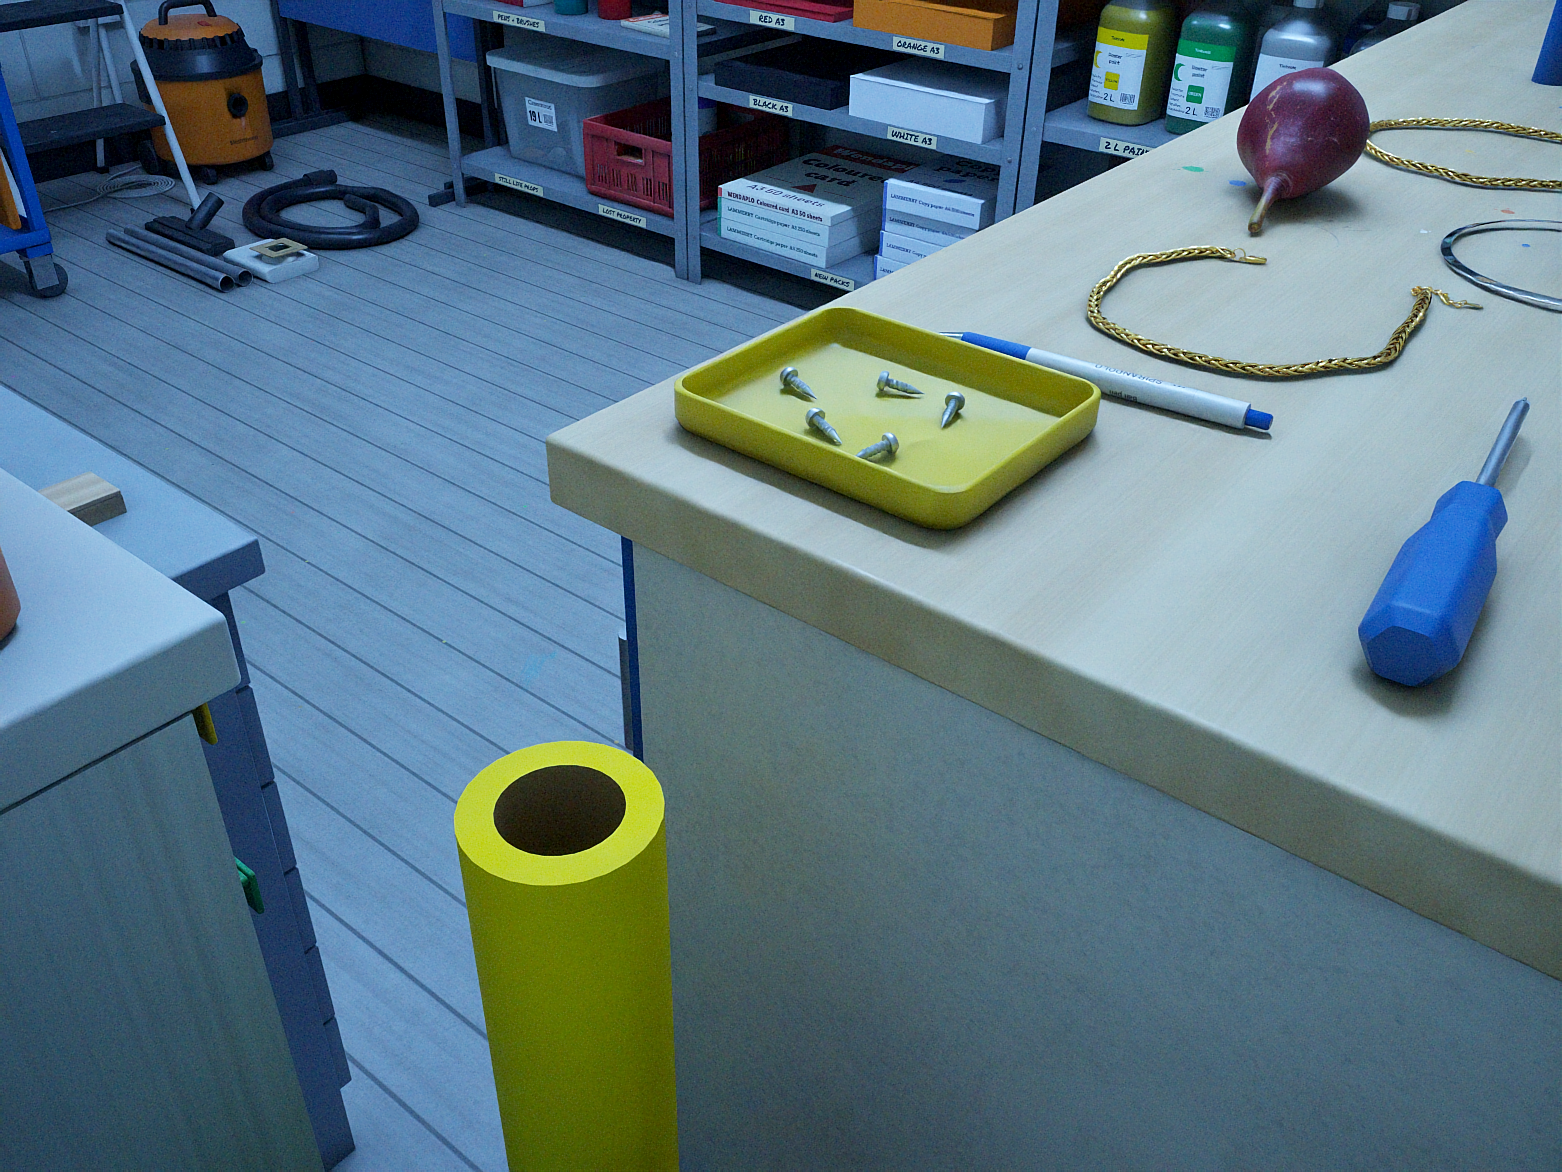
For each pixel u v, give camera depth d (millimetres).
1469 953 350
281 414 2443
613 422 512
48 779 408
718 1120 660
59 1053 449
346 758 1665
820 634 458
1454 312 621
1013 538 447
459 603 1950
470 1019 1343
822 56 2788
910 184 2581
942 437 500
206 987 490
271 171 3651
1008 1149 517
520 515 2160
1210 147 843
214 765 937
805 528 450
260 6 3834
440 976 1387
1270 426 512
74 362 2612
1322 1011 390
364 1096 1267
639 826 380
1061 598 418
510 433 2397
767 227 2827
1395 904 358
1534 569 437
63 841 420
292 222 3200
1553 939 328
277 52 3923
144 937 459
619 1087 416
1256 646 398
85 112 3226
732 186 2862
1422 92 972
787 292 2983
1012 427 508
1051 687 396
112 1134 480
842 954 532
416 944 1421
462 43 3375
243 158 3536
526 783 399
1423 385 553
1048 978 460
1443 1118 378
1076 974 450
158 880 455
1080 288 637
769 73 2655
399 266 3073
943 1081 525
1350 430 518
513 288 2974
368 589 1976
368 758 1666
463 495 2210
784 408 518
